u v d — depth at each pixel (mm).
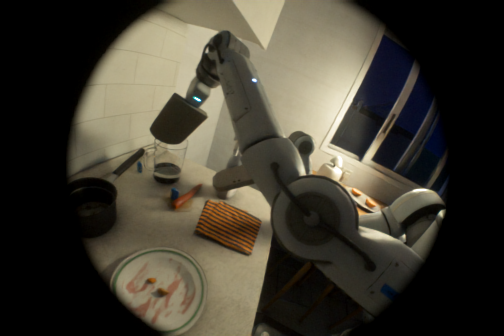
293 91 1113
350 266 160
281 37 1004
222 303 335
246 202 676
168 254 369
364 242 161
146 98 561
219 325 294
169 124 420
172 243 414
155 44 483
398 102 995
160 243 400
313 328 1076
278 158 216
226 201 637
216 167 1462
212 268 398
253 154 230
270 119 249
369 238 163
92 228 313
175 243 418
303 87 1090
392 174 1172
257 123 243
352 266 159
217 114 1249
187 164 757
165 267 349
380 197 1243
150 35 446
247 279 406
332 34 934
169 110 383
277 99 1154
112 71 391
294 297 1269
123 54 396
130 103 505
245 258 457
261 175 224
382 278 146
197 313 286
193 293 320
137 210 453
